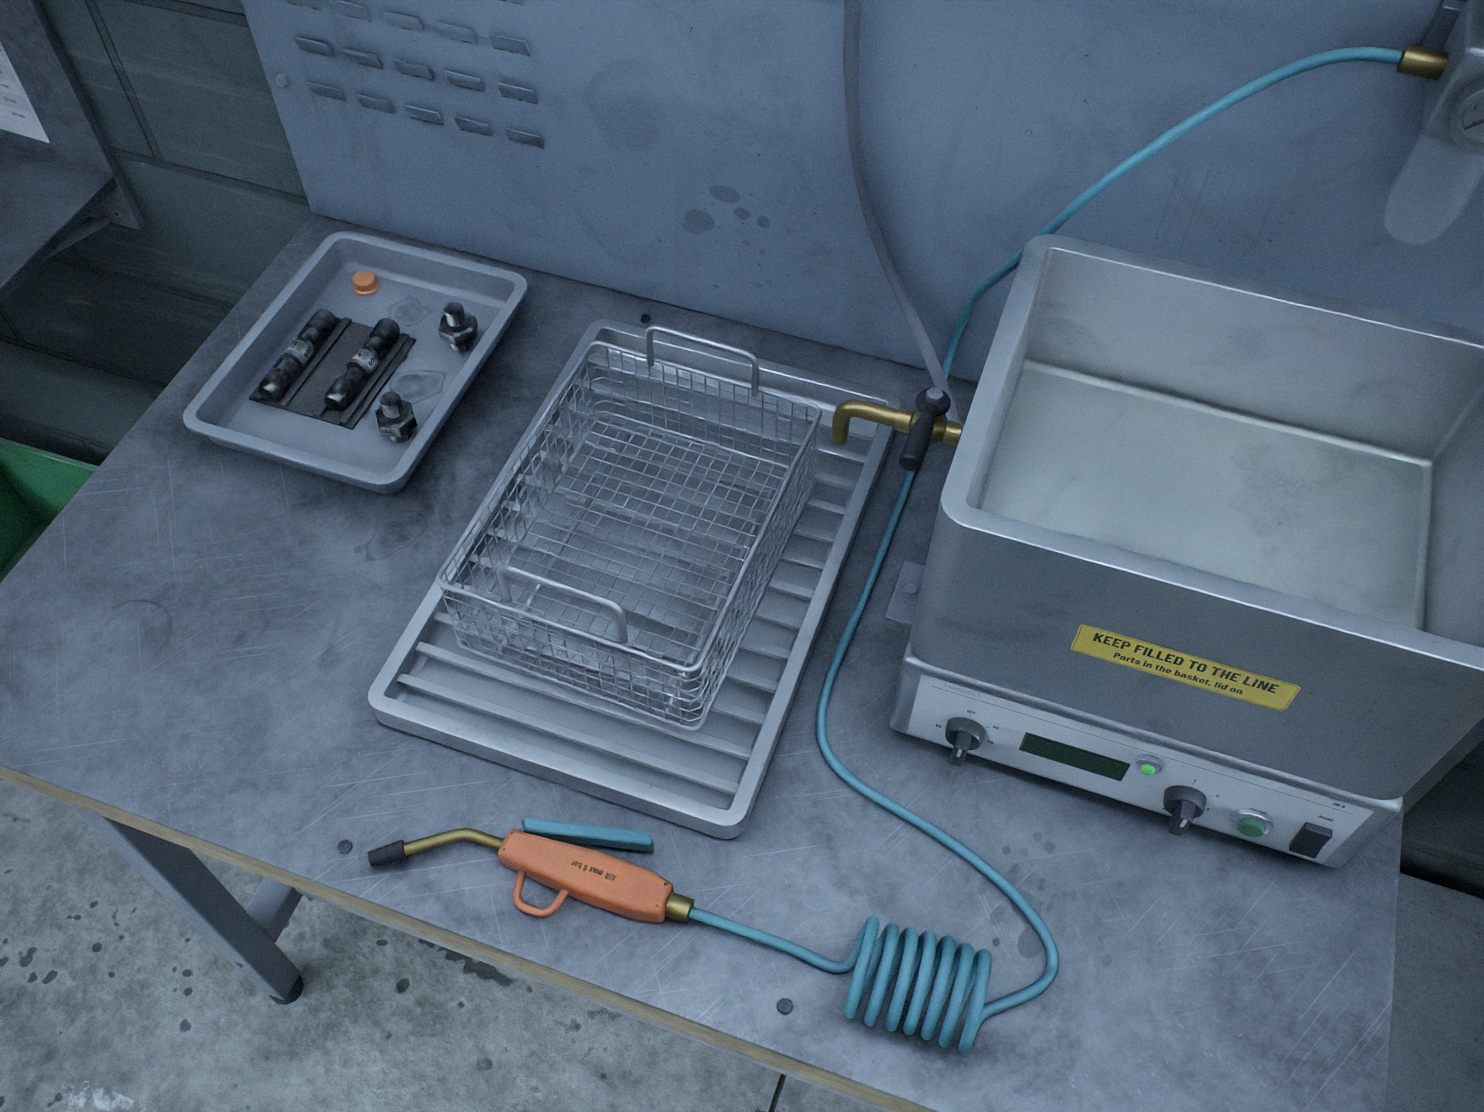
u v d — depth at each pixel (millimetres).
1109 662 774
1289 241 936
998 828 907
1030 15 869
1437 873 1570
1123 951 856
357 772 930
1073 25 864
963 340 1122
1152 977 846
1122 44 862
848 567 1039
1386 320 816
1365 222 903
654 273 1189
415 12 1046
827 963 842
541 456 1078
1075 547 710
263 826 905
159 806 914
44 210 1332
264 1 1093
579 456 1099
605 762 929
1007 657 807
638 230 1153
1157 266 845
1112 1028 826
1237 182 913
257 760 936
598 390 1067
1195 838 903
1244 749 797
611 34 997
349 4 1056
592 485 1080
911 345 1149
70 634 998
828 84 966
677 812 885
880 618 1010
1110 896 878
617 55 1011
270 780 926
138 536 1054
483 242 1236
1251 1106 799
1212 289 839
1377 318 817
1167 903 875
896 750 943
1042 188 973
